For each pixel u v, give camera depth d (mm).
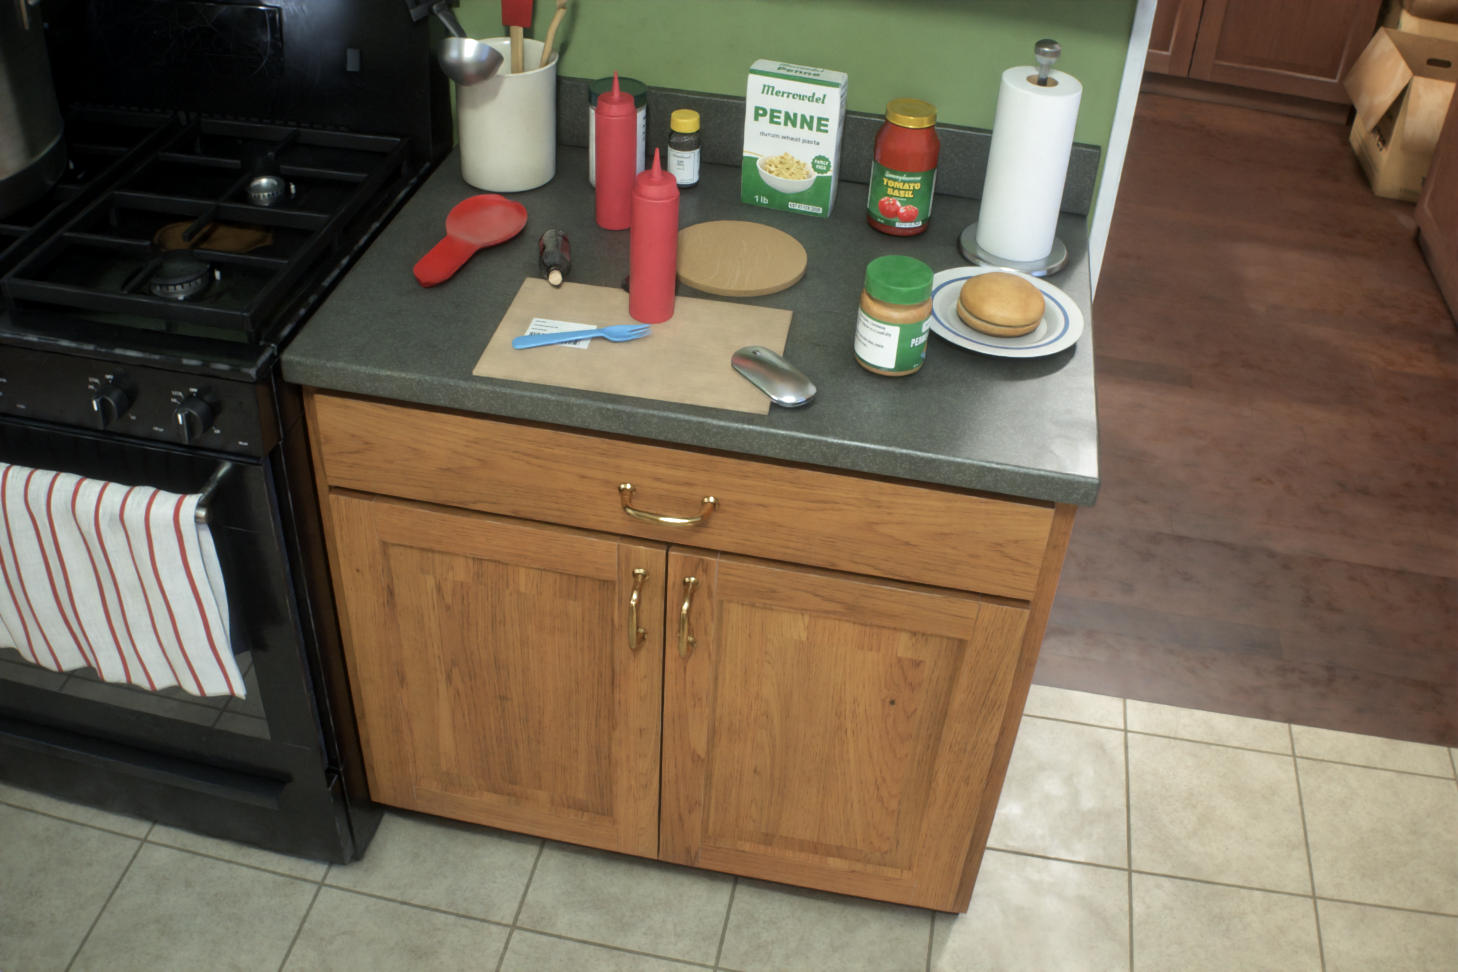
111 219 1754
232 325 1520
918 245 1804
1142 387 3260
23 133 1636
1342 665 2537
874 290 1496
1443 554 2819
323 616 1779
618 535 1637
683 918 2037
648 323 1602
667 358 1548
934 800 1790
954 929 2044
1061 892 2106
